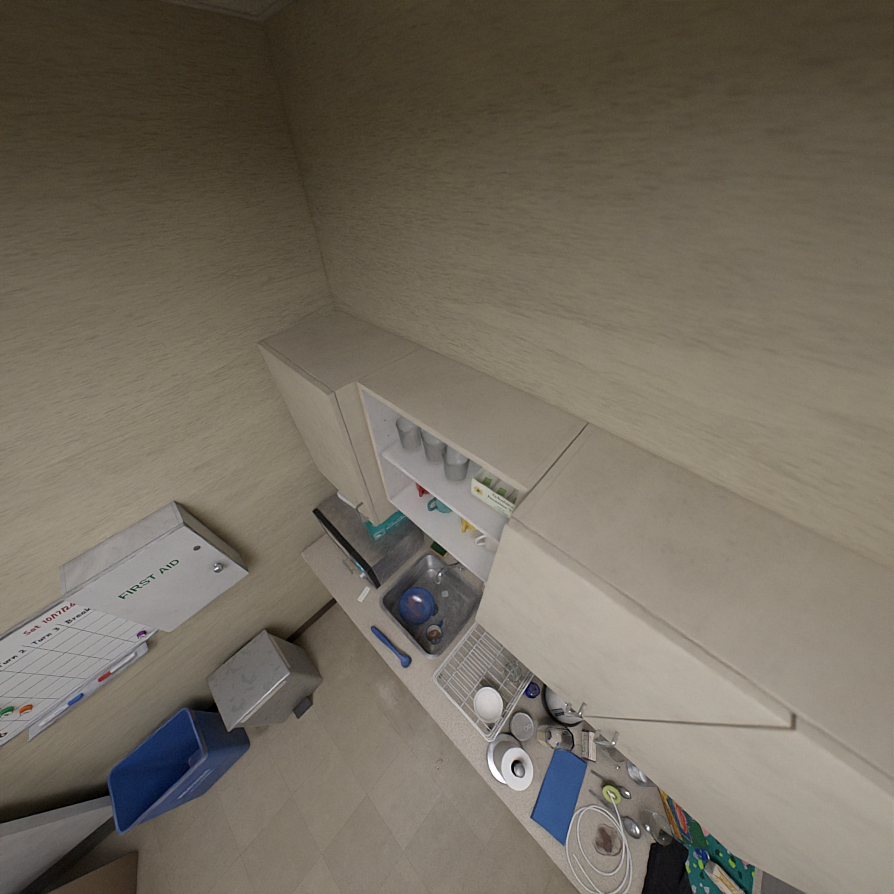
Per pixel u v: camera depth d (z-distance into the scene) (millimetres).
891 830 254
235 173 690
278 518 1384
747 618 345
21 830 953
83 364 657
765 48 244
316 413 848
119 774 1238
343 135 620
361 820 1435
